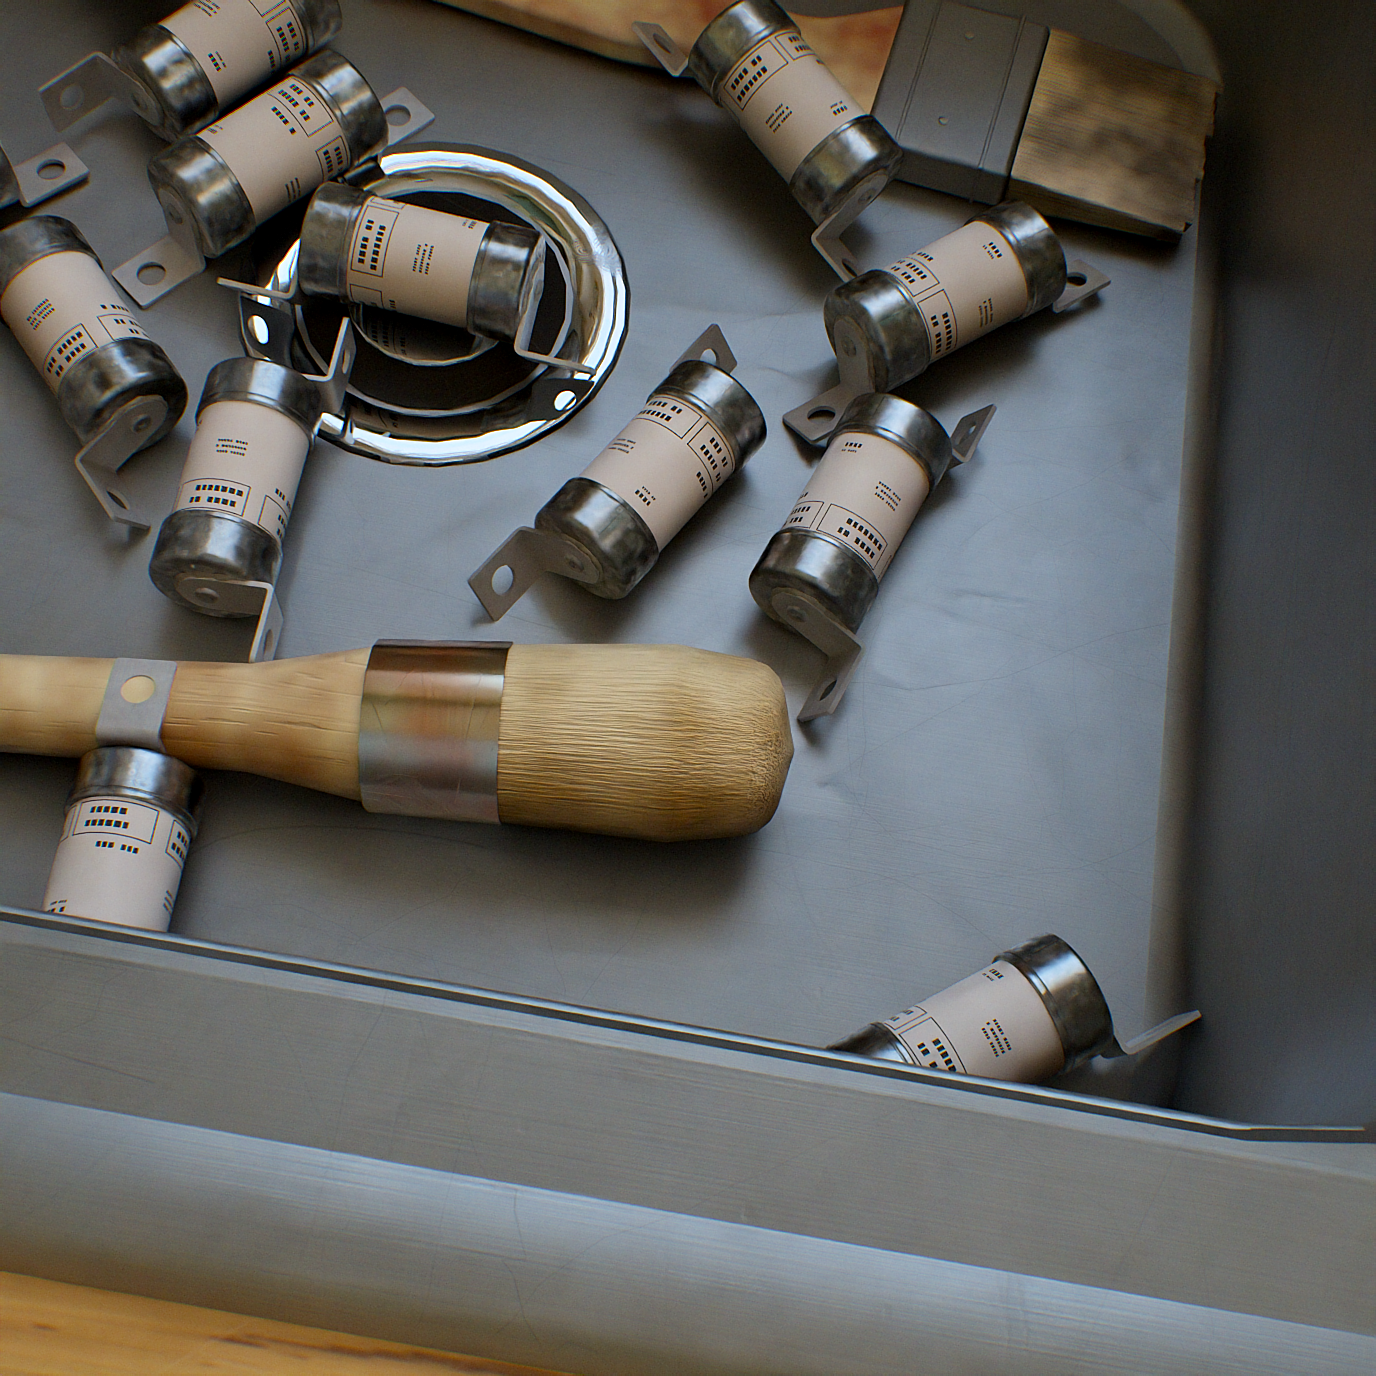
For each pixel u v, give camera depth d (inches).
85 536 17.69
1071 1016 15.36
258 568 16.71
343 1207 8.70
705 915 16.55
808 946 16.49
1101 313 19.31
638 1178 8.89
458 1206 8.76
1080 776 17.27
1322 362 16.09
